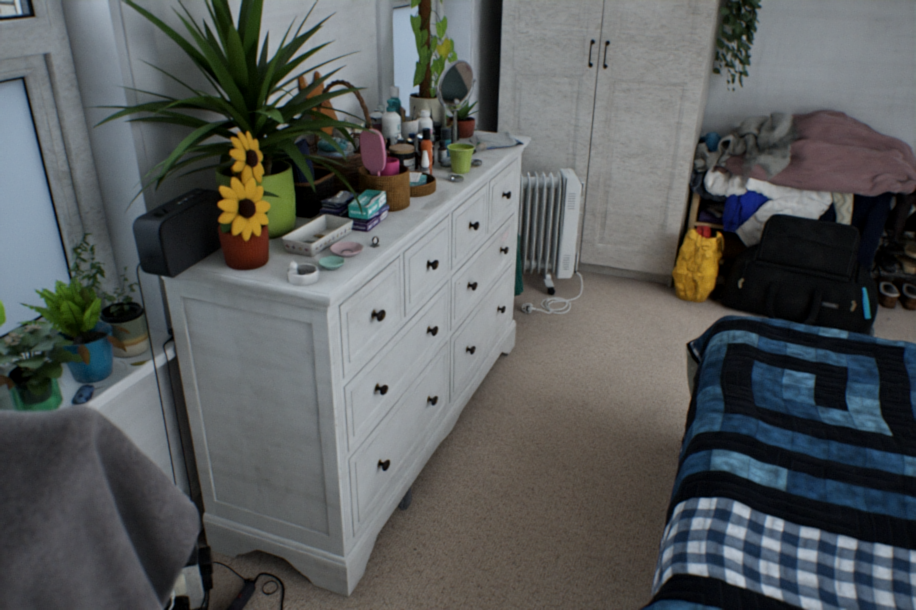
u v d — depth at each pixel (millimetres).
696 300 3850
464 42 3795
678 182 3755
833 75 3835
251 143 1758
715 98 4086
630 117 3716
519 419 2918
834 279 3491
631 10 3511
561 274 3905
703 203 4267
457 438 2804
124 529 1128
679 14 3444
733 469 1743
